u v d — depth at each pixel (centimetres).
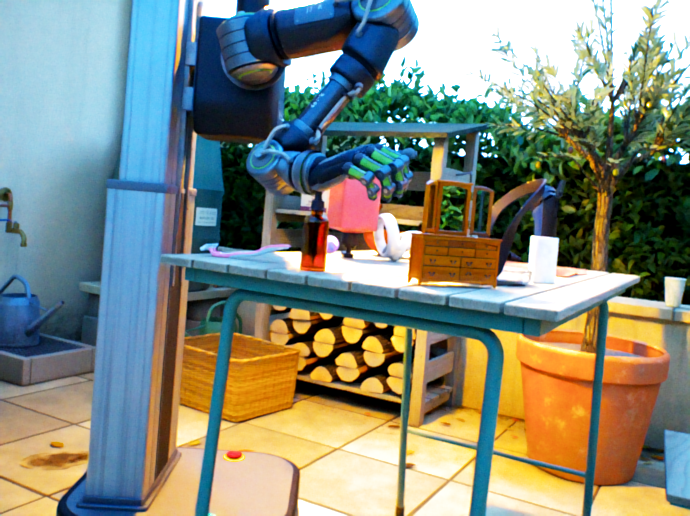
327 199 293.6
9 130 301.1
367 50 99.1
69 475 187.8
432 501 191.2
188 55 123.9
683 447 111.3
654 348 231.8
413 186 300.1
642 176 302.1
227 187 414.5
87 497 118.0
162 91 117.4
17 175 306.6
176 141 123.2
